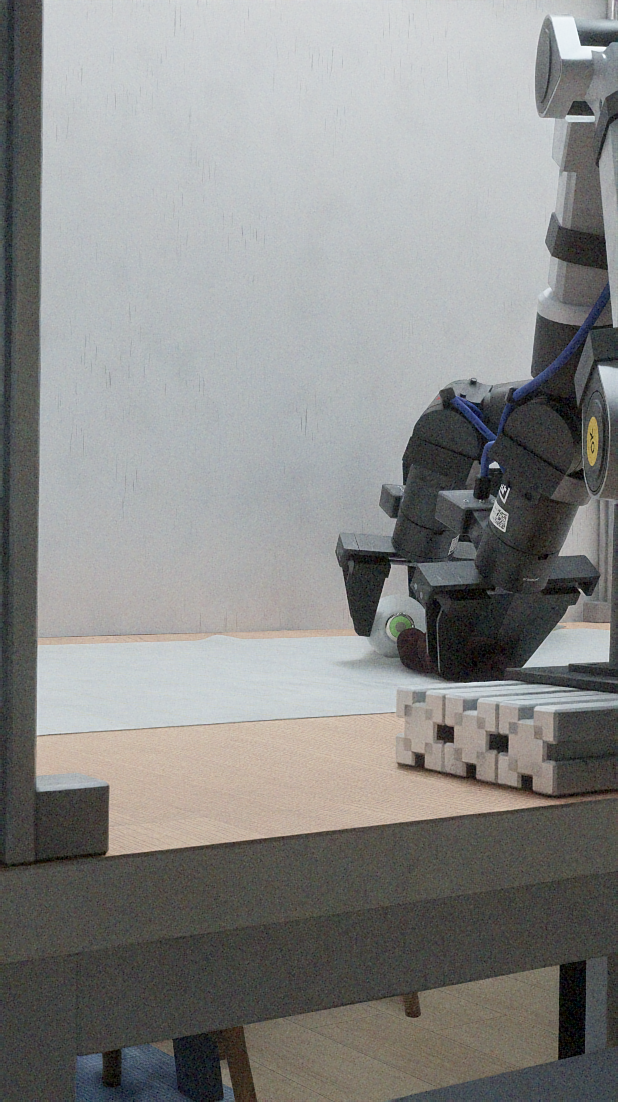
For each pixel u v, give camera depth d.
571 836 0.716
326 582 1.953
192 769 0.800
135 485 1.810
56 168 1.744
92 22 1.767
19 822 0.566
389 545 1.424
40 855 0.573
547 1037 3.068
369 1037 3.054
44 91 1.735
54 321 1.746
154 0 1.811
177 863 0.602
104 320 1.782
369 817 0.672
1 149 0.565
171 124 1.827
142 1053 2.929
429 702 0.801
